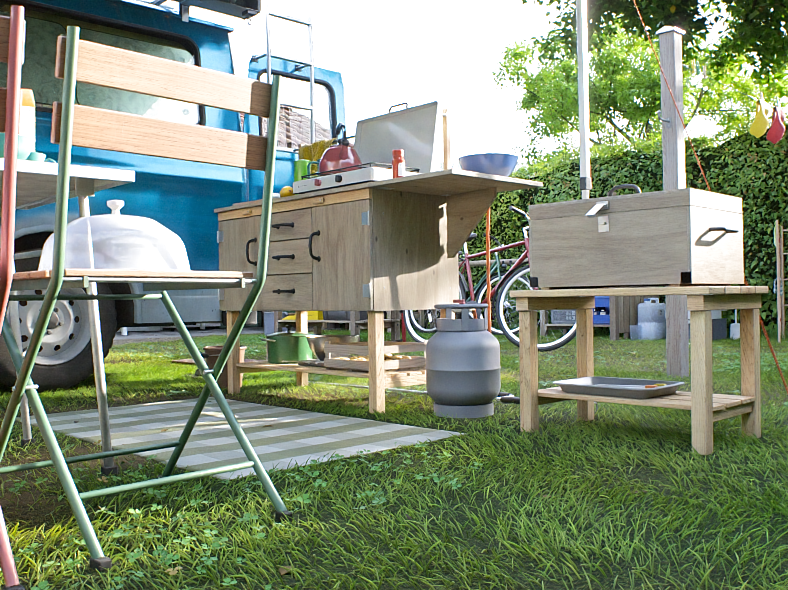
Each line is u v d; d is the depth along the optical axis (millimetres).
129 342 8112
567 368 4335
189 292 4023
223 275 1486
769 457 1916
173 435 2405
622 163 8414
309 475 1780
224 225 3470
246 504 1586
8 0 3533
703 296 1988
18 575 1170
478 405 2724
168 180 3949
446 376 2690
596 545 1203
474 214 2911
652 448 2047
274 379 4002
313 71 4647
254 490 1704
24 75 3549
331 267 2947
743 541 1287
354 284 2855
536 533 1337
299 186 3124
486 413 2725
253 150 1505
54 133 1226
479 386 2680
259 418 2742
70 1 3743
